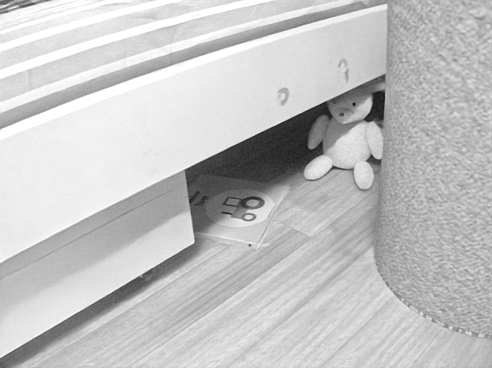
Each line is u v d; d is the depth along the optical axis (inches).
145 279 31.39
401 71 23.42
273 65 26.87
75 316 29.47
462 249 23.46
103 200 21.95
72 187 20.54
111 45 20.44
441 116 21.50
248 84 26.01
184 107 23.47
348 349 26.04
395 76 24.32
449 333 26.13
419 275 26.44
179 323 28.66
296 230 35.80
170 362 26.12
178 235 30.04
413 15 21.03
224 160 45.70
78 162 20.35
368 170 39.47
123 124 21.34
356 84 33.52
